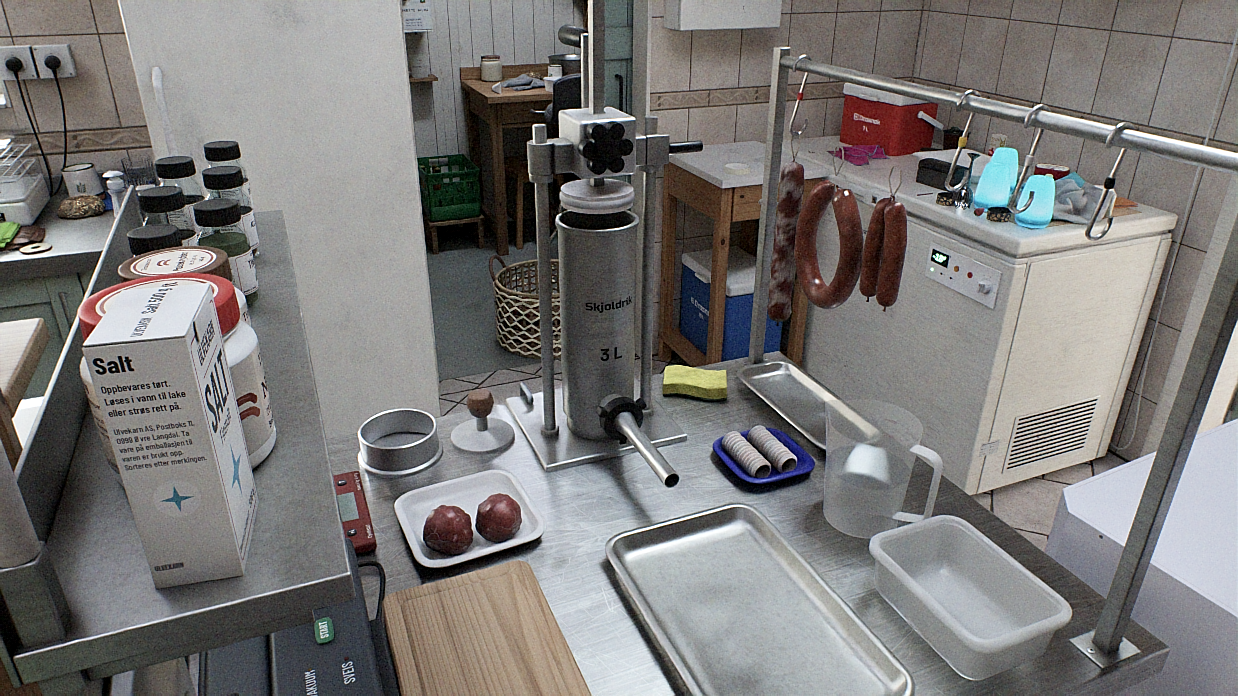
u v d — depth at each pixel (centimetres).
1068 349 247.9
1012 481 264.2
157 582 46.2
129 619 44.3
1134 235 238.9
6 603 41.1
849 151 304.5
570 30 117.1
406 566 102.7
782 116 132.8
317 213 211.7
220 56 189.3
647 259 121.9
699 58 305.1
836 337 304.2
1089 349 251.9
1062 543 125.3
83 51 232.3
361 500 111.6
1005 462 258.0
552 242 481.4
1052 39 281.9
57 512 52.5
